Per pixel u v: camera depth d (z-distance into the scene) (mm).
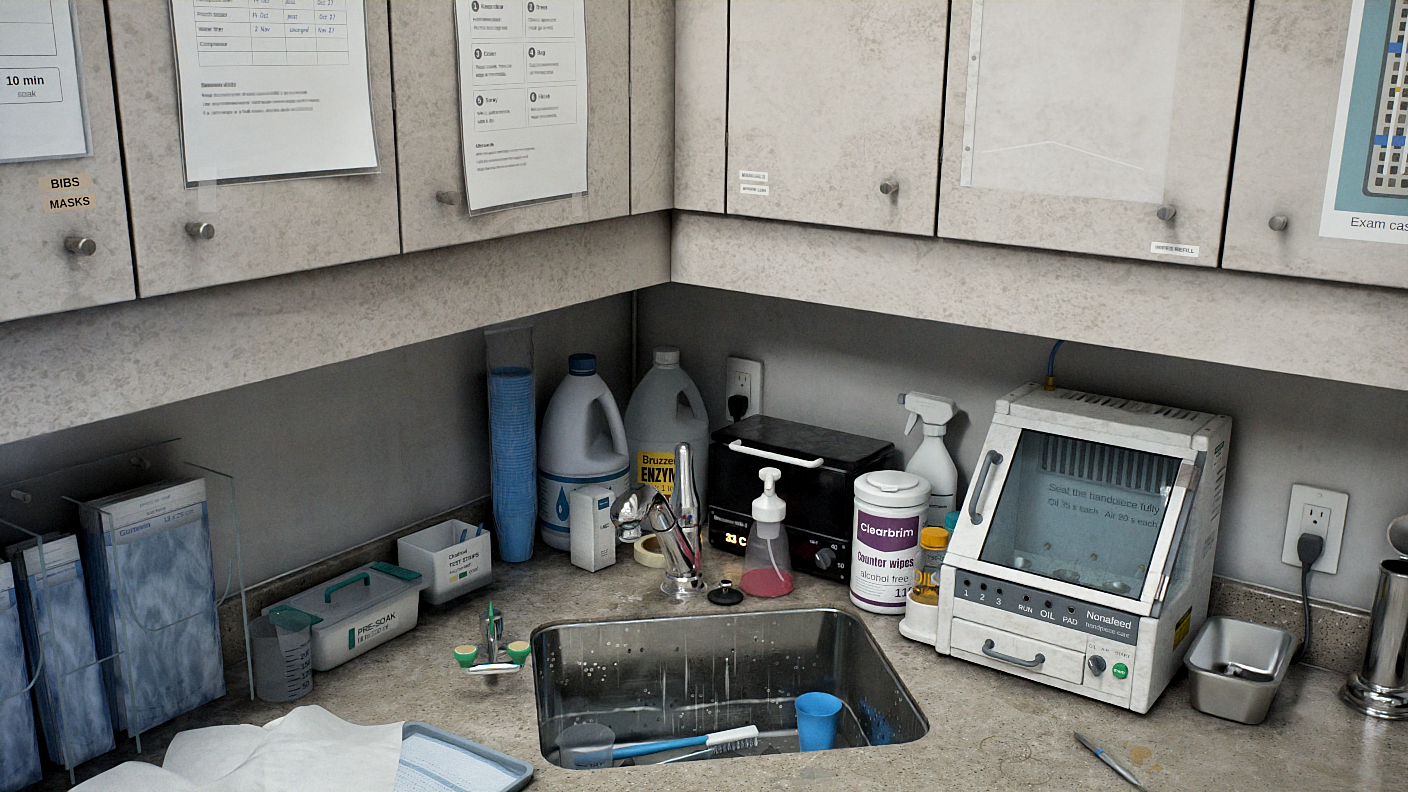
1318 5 1310
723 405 2279
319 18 1290
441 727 1587
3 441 1124
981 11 1510
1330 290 1381
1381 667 1644
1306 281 1393
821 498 1990
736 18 1701
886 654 1790
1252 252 1399
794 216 1717
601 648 1897
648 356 2352
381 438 1902
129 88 1142
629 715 1931
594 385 2080
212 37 1197
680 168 1806
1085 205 1491
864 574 1907
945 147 1574
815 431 2099
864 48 1606
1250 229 1395
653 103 1750
